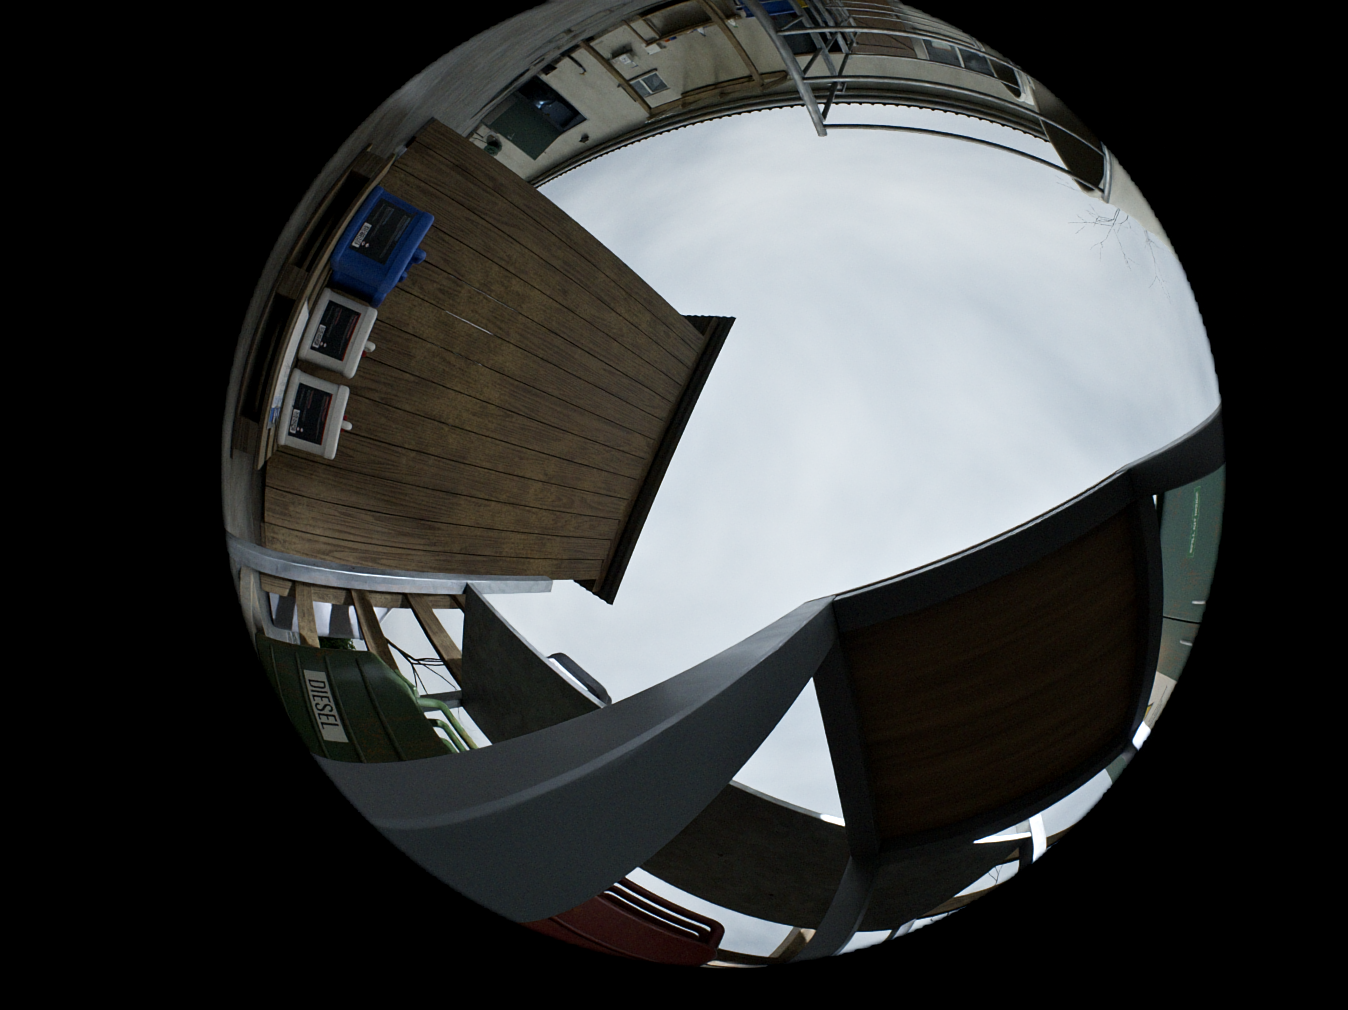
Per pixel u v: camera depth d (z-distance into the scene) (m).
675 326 2.587
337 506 0.881
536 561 2.004
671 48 2.874
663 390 2.675
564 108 7.755
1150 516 0.166
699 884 0.321
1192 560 0.356
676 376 2.761
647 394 2.542
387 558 1.139
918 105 2.866
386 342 0.965
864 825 0.229
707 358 3.032
